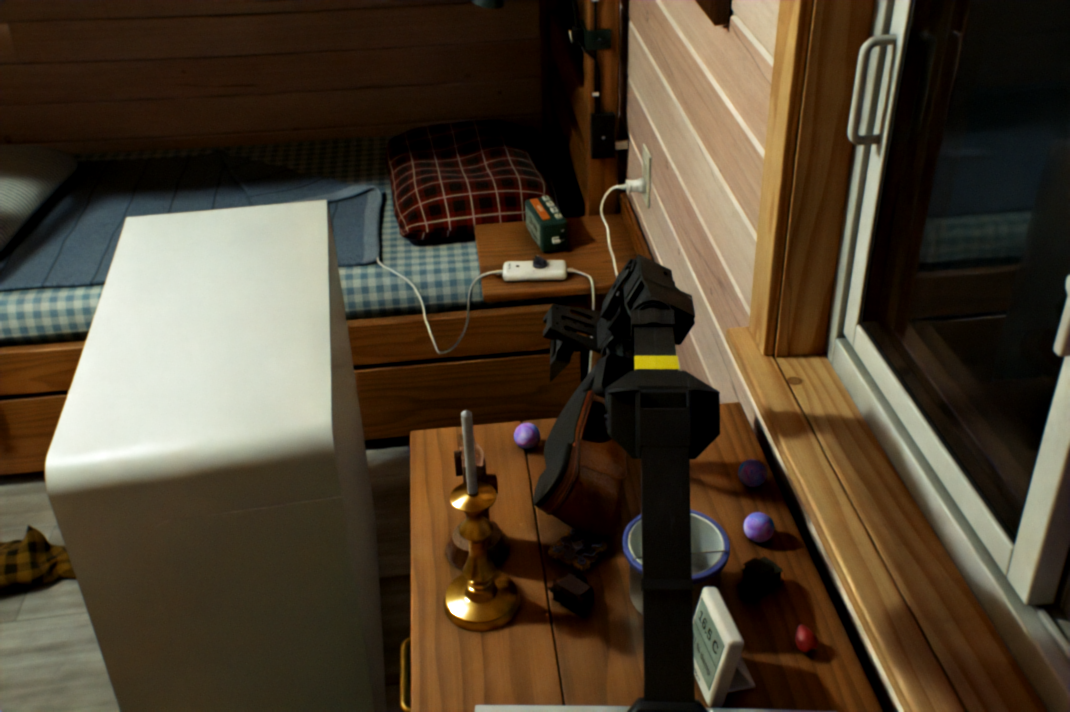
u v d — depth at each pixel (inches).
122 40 131.49
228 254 78.44
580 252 95.09
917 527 46.69
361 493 84.42
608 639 48.14
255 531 62.48
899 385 49.50
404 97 138.05
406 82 137.06
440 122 140.29
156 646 65.98
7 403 107.19
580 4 122.34
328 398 63.06
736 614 49.12
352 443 79.84
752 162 59.05
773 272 55.13
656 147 85.15
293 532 62.97
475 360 109.87
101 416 62.47
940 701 39.42
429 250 110.48
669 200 81.76
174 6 129.96
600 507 51.76
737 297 64.37
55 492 59.16
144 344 68.70
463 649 47.98
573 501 51.51
